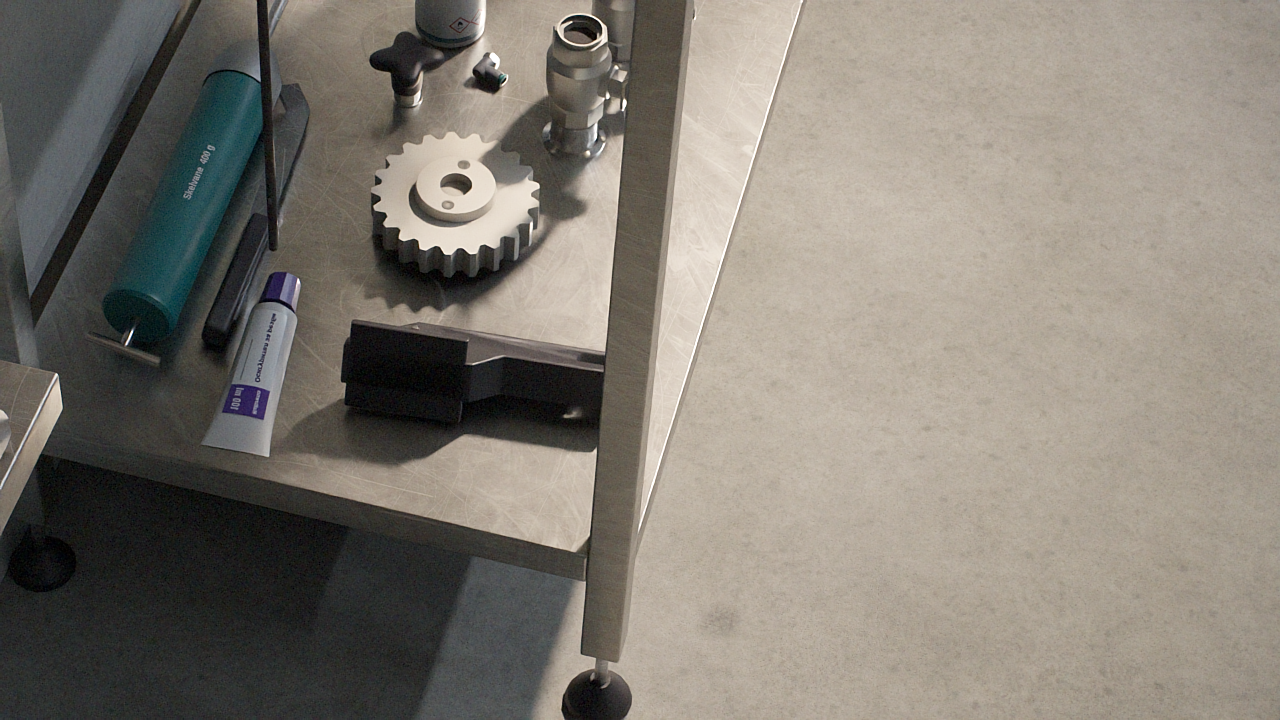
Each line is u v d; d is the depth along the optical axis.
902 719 2.231
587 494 2.097
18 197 2.130
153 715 2.186
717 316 2.481
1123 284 2.538
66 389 2.125
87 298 2.182
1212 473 2.409
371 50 2.373
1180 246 2.572
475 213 2.211
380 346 2.101
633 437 1.950
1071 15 2.755
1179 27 2.755
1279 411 2.457
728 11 2.433
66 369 2.137
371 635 2.246
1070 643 2.288
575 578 2.086
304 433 2.115
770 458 2.386
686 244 2.260
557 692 2.225
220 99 2.250
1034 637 2.289
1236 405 2.458
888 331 2.484
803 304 2.497
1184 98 2.693
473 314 2.199
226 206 2.219
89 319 2.169
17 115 2.088
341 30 2.386
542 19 2.411
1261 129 2.674
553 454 2.118
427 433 2.123
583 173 2.301
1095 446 2.418
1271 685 2.276
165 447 2.097
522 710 2.212
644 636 2.264
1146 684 2.268
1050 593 2.318
